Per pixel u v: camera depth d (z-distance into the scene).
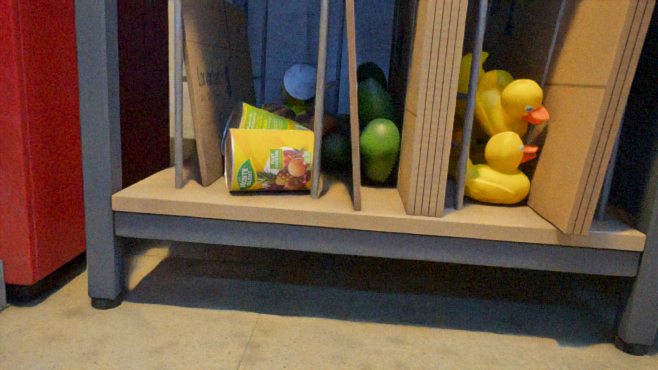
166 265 0.715
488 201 0.607
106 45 0.514
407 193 0.546
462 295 0.678
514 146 0.586
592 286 0.738
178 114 0.572
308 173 0.587
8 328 0.525
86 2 0.502
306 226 0.545
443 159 0.525
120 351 0.497
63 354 0.486
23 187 0.534
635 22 0.456
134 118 0.789
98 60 0.514
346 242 0.547
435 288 0.695
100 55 0.512
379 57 1.206
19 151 0.525
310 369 0.487
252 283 0.673
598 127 0.479
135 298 0.609
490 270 0.775
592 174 0.489
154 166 0.884
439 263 0.791
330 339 0.544
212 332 0.543
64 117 0.597
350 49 0.506
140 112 0.810
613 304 0.680
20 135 0.522
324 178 0.703
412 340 0.553
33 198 0.550
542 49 0.649
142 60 0.803
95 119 0.528
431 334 0.569
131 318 0.562
